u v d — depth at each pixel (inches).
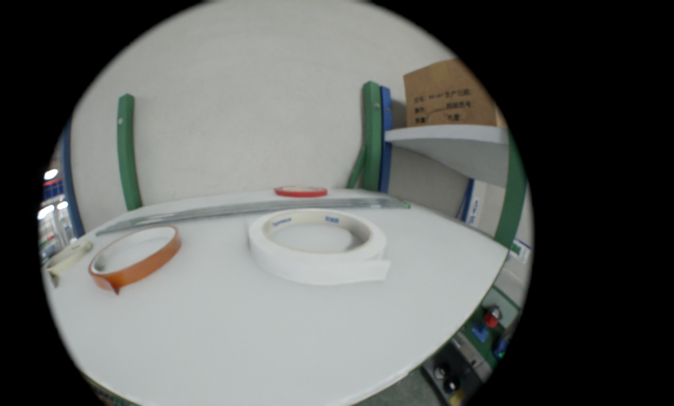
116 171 10.58
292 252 3.02
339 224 5.44
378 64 10.25
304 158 14.76
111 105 6.74
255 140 13.21
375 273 2.75
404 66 10.07
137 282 2.59
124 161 9.31
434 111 7.58
